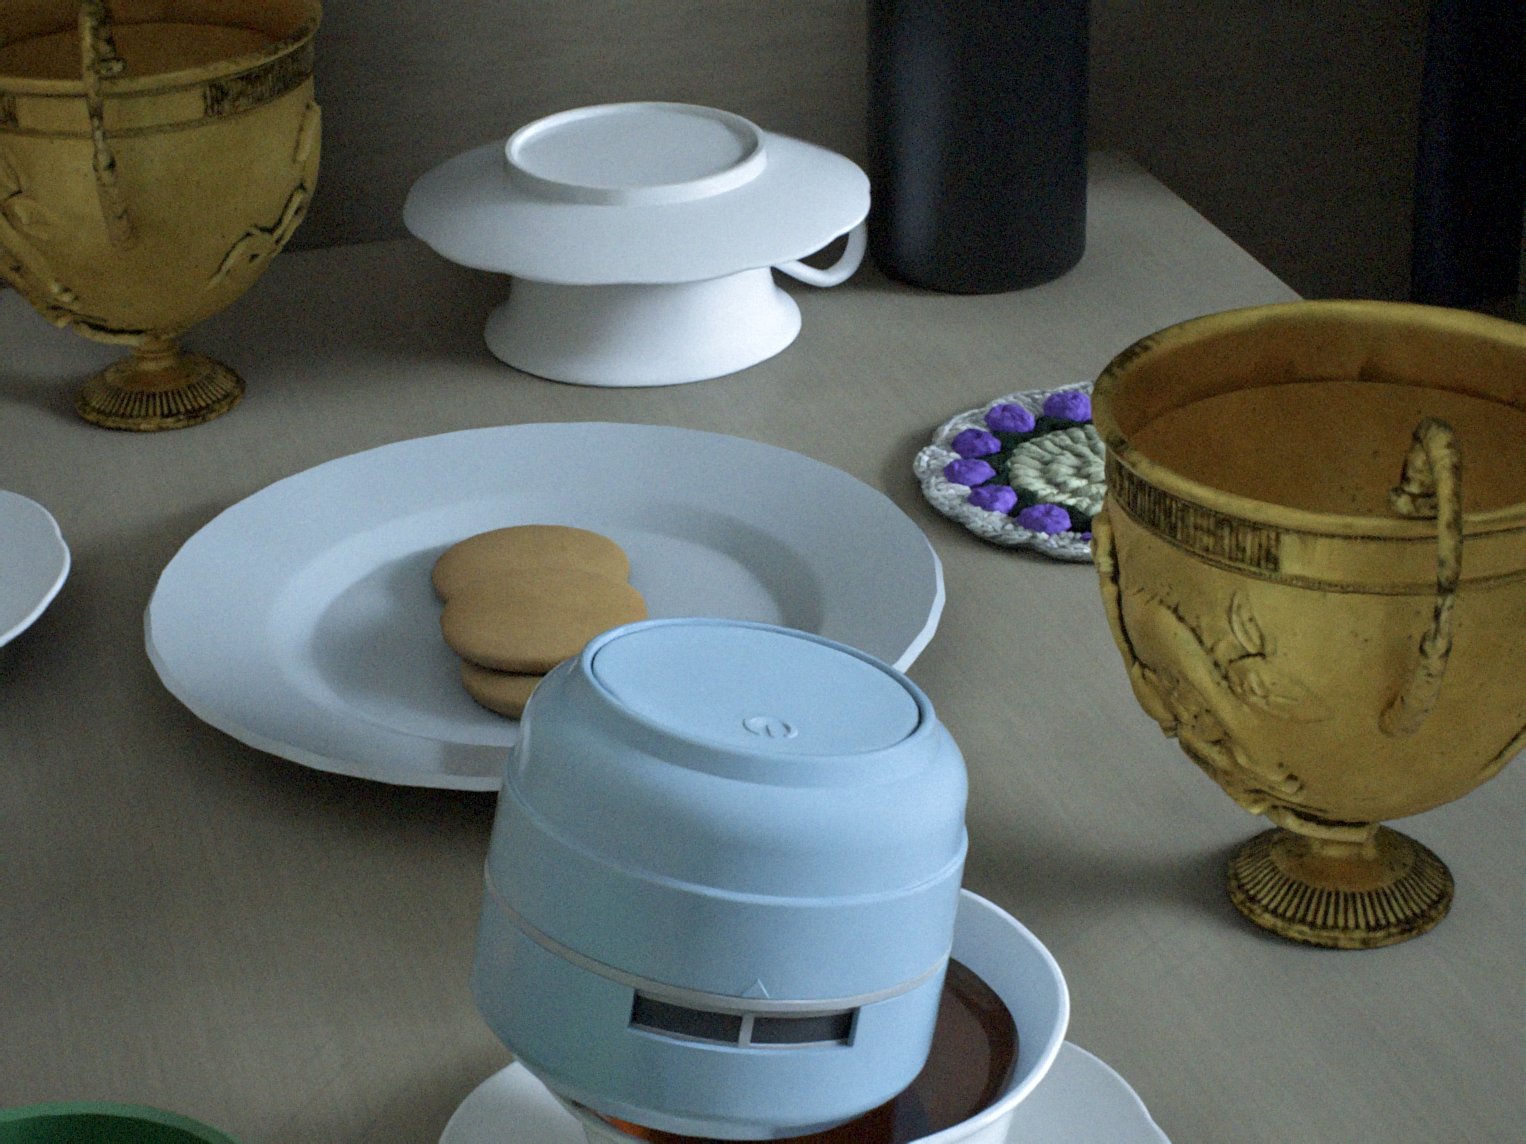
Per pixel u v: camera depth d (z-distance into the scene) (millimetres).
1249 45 1288
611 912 571
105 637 907
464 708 854
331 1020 740
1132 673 739
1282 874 768
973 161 1090
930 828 581
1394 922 758
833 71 1242
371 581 920
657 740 571
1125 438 714
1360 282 1347
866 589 889
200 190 972
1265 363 778
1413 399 780
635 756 571
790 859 566
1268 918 763
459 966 759
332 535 930
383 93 1194
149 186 965
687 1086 576
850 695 603
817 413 1030
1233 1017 734
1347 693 697
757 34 1227
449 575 906
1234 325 771
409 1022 739
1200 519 695
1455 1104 703
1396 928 757
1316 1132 695
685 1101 577
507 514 950
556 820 578
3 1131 553
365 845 807
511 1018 590
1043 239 1108
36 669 891
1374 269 1347
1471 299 1251
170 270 985
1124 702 862
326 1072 723
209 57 1056
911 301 1110
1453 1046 722
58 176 962
